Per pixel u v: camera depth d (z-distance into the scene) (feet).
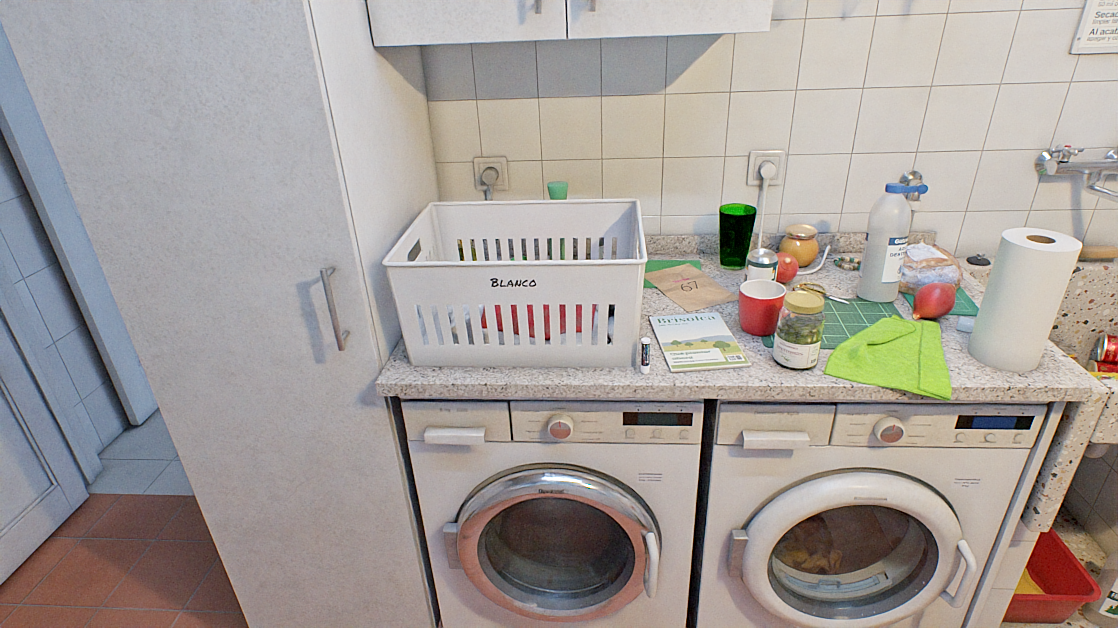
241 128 3.316
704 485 4.526
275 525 4.698
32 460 6.639
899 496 4.021
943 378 3.629
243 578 5.005
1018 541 4.451
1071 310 5.240
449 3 3.717
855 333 4.147
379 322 3.978
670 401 3.988
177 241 3.651
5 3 3.105
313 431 4.249
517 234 4.681
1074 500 6.197
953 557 4.222
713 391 3.726
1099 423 3.733
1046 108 4.763
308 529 4.694
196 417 4.261
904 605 4.493
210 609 5.940
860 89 4.788
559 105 4.993
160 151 3.405
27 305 7.058
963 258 5.302
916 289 4.546
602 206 4.548
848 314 4.377
